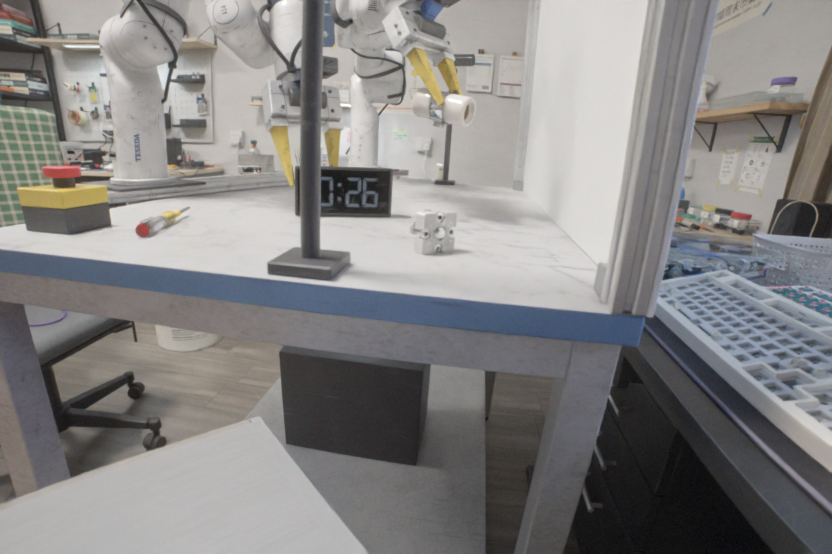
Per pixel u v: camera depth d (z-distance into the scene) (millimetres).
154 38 664
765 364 372
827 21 1241
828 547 228
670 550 662
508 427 1482
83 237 463
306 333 379
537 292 363
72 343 988
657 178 293
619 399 820
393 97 1342
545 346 348
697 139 1892
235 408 1487
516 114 2392
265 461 300
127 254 405
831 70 1157
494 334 352
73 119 2637
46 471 527
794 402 319
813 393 332
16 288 423
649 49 280
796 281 607
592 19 544
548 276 411
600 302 346
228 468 289
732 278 565
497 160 2482
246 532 239
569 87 677
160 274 375
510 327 338
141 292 397
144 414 1398
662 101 279
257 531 241
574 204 594
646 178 289
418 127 2479
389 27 621
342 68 2425
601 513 828
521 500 1152
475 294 350
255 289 363
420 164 2541
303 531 244
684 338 481
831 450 276
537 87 1084
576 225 573
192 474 279
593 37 535
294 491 275
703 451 322
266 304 366
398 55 1227
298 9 632
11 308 467
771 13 1459
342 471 931
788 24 1379
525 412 1573
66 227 468
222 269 376
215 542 231
